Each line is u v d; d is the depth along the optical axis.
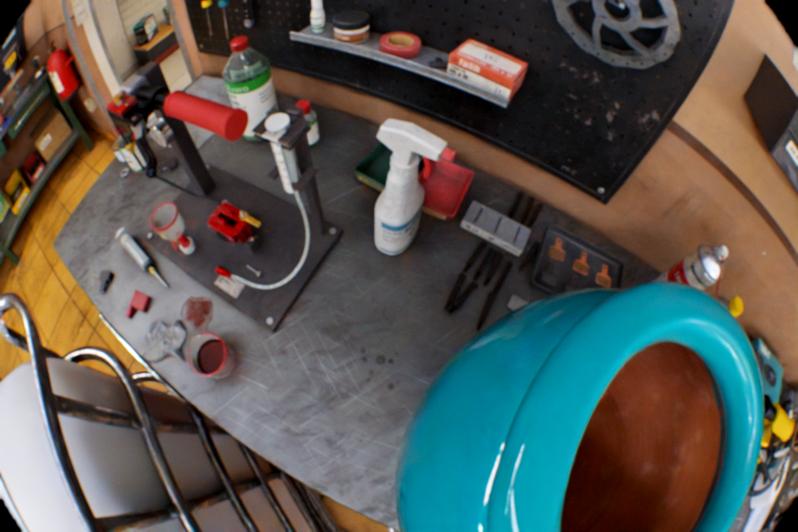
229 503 0.552
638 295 0.153
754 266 0.437
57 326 1.317
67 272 1.450
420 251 0.603
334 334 0.539
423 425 0.204
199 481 0.499
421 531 0.163
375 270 0.585
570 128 0.489
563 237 0.628
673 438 0.252
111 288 0.538
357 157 0.677
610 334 0.142
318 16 0.468
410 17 0.454
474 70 0.424
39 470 0.181
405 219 0.506
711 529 0.099
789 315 0.410
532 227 0.637
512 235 0.601
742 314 0.539
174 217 0.478
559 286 0.588
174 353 0.495
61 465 0.170
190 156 0.524
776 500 0.298
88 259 0.557
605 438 0.347
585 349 0.140
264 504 0.712
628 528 0.232
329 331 0.541
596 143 0.483
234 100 0.579
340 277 0.577
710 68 0.265
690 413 0.235
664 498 0.220
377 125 0.736
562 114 0.477
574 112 0.461
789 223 0.306
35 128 1.354
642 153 0.443
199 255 0.569
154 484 0.361
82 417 0.268
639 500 0.252
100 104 1.440
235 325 0.533
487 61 0.419
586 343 0.142
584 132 0.480
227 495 0.540
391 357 0.530
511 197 0.661
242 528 0.528
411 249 0.604
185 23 0.655
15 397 0.213
